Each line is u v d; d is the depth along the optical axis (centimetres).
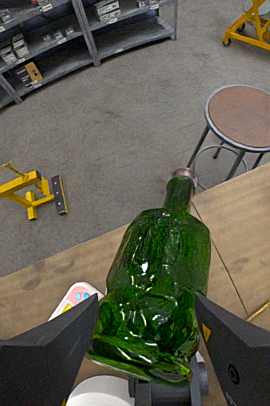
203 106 147.9
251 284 29.4
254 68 154.9
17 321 32.4
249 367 5.5
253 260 30.4
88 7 154.9
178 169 25.2
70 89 174.5
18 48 136.1
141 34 174.2
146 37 171.4
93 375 28.3
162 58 171.6
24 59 144.1
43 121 166.6
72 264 34.3
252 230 31.8
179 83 158.4
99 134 152.5
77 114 162.6
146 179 135.7
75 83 176.3
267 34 149.1
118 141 148.0
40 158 154.2
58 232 133.3
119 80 168.8
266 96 67.2
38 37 149.8
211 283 30.4
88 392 23.2
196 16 190.1
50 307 32.5
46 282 33.9
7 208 145.2
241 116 65.8
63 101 170.6
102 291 32.3
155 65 169.4
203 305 9.5
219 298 29.5
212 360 8.2
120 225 128.9
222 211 33.4
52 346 6.3
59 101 171.5
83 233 130.7
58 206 132.7
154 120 149.5
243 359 5.9
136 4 141.6
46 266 34.8
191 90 154.4
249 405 5.3
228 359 6.8
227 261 31.0
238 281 29.8
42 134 161.8
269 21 143.1
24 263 130.2
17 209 143.5
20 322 32.3
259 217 32.2
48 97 176.0
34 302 33.1
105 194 136.6
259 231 31.6
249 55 160.8
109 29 185.2
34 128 165.7
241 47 165.4
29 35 154.0
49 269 34.6
